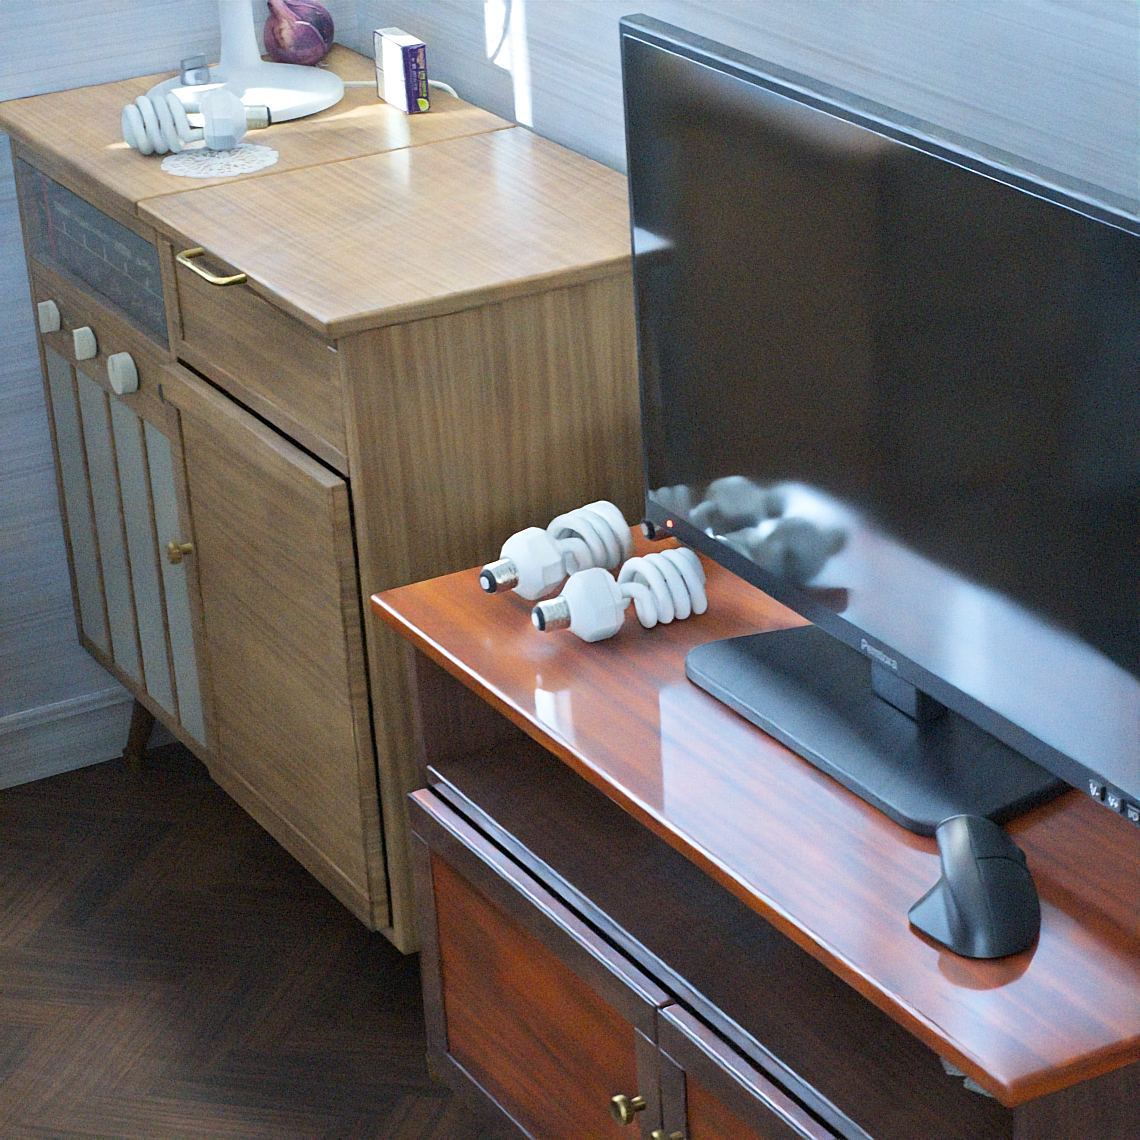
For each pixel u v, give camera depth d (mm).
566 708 2555
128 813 3754
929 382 2311
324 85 3459
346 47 3681
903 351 2331
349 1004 3341
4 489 3706
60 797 3799
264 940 3470
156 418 3342
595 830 2707
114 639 3674
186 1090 3206
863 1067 2355
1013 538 2266
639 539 2860
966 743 2437
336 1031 3294
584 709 2552
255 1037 3291
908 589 2409
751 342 2523
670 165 2566
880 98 2797
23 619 3774
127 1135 3137
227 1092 3199
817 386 2451
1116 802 2232
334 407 2900
